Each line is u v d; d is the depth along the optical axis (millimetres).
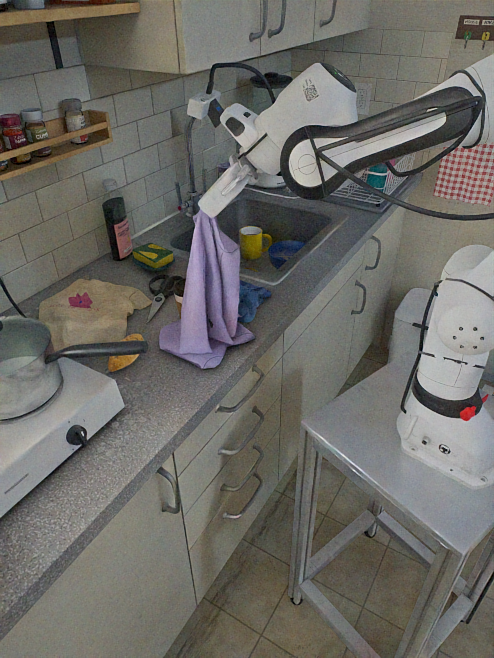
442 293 800
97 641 950
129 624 1045
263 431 1402
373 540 1682
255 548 1663
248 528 1556
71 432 814
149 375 1012
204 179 1646
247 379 1191
